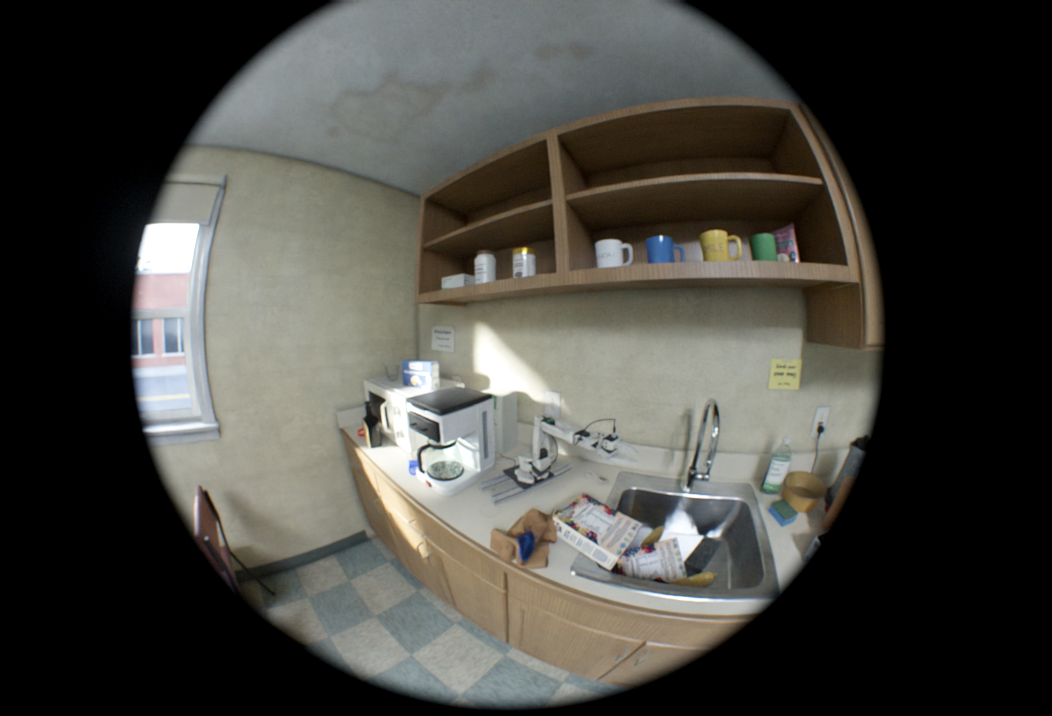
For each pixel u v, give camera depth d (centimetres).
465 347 130.6
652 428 75.7
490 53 46.3
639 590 26.7
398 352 146.2
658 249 54.0
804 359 40.3
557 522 48.4
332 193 101.4
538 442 68.7
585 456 89.6
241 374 68.0
